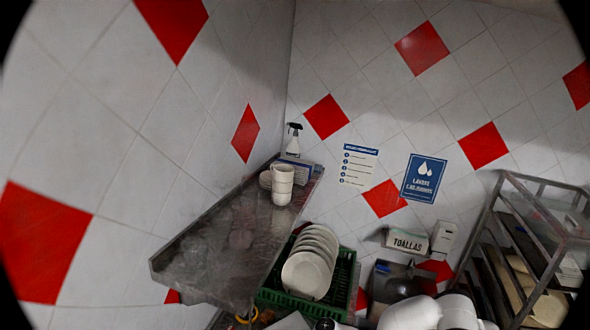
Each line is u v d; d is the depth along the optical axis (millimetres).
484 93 1264
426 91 1347
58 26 375
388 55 1344
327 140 1591
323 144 1607
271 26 1168
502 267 1252
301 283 1425
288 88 1556
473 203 1457
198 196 904
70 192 466
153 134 651
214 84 857
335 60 1429
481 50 1206
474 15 1164
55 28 371
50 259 440
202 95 809
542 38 1095
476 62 1230
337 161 1617
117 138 550
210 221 976
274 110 1430
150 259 713
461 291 766
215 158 959
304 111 1573
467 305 714
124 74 531
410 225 1614
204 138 868
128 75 541
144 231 686
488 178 1389
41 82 374
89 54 445
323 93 1506
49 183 422
